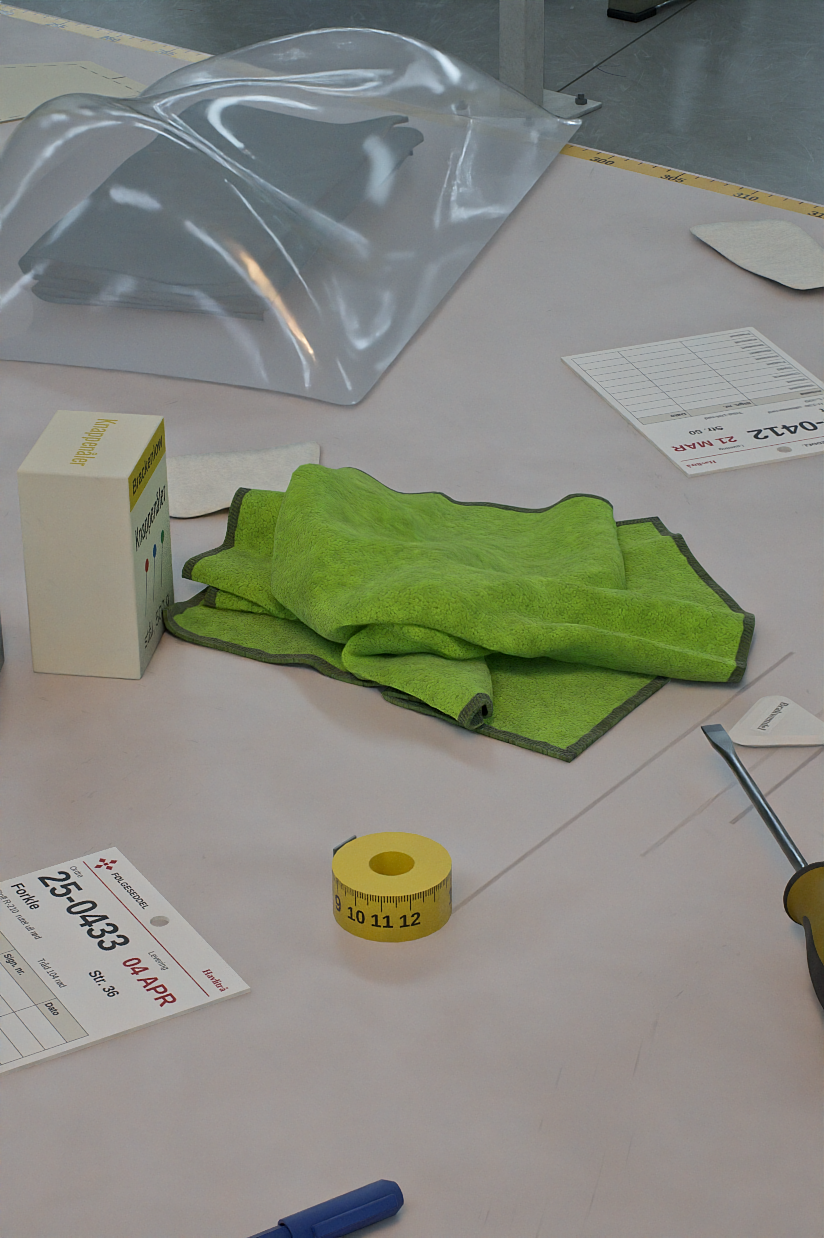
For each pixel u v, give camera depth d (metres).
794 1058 0.978
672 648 1.184
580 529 1.296
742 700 1.187
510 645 1.183
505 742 1.161
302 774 1.141
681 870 1.079
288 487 1.264
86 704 1.192
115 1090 0.967
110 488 1.170
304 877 1.078
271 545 1.281
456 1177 0.926
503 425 1.425
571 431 1.417
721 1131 0.944
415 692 1.172
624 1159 0.933
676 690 1.195
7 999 1.010
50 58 1.946
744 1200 0.914
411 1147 0.939
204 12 5.170
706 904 1.059
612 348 1.506
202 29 5.082
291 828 1.107
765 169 4.423
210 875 1.080
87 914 1.055
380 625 1.193
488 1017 1.000
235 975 1.021
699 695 1.192
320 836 1.102
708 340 1.509
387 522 1.270
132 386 1.471
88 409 1.448
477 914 1.055
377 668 1.192
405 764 1.147
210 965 1.027
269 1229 0.892
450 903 1.052
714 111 4.662
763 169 4.423
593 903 1.060
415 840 1.063
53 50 1.961
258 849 1.095
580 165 1.749
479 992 1.013
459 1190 0.920
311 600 1.207
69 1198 0.919
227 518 1.339
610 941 1.039
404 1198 0.917
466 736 1.165
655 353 1.495
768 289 1.573
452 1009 1.005
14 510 1.349
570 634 1.183
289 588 1.224
